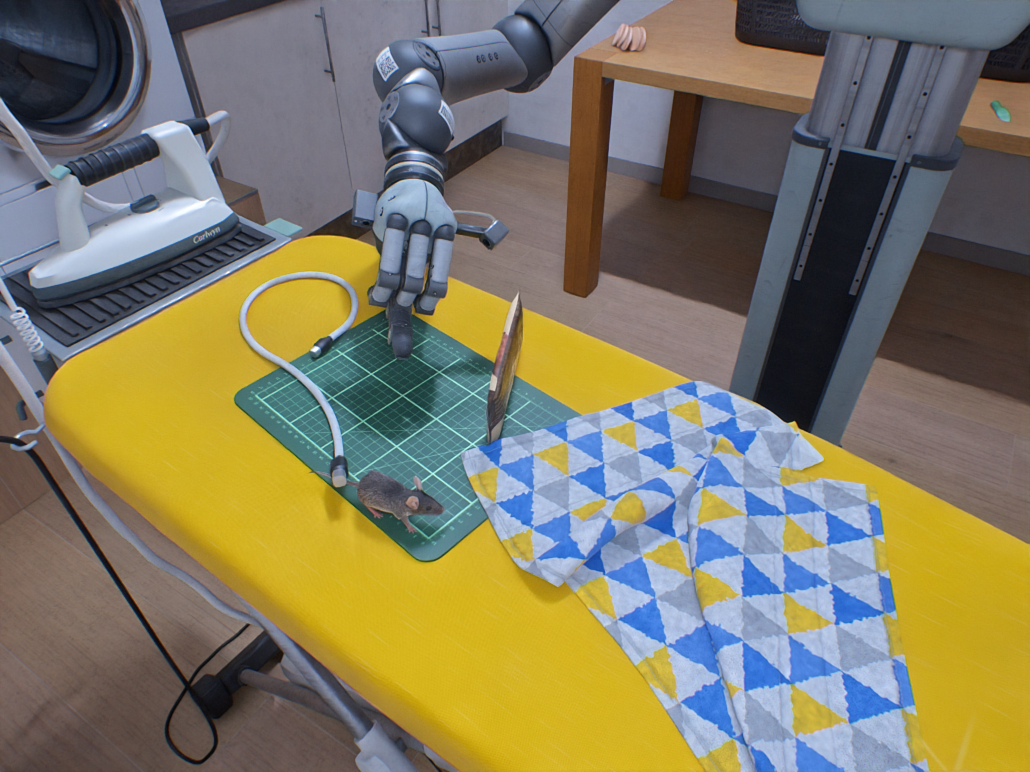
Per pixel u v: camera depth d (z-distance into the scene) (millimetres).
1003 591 547
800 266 1212
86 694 1406
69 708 1385
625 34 1957
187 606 1550
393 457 657
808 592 546
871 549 575
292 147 2263
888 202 1082
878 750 459
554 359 764
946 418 1960
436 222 657
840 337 1252
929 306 2358
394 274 648
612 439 671
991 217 2457
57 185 825
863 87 1019
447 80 787
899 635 519
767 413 693
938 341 2217
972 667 502
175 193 931
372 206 675
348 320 809
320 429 685
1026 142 1510
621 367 750
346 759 1308
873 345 1241
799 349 1307
